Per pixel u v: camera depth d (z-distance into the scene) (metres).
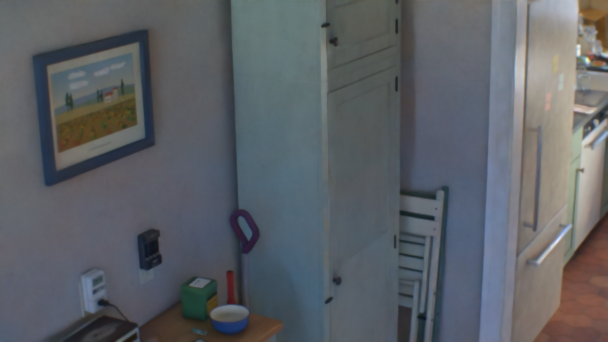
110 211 2.901
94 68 2.738
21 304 2.618
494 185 3.822
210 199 3.350
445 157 3.919
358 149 3.447
